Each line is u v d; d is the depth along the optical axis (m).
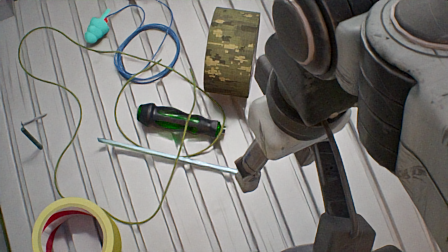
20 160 0.693
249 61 0.625
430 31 0.155
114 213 0.666
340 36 0.192
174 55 0.738
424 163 0.161
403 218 0.654
